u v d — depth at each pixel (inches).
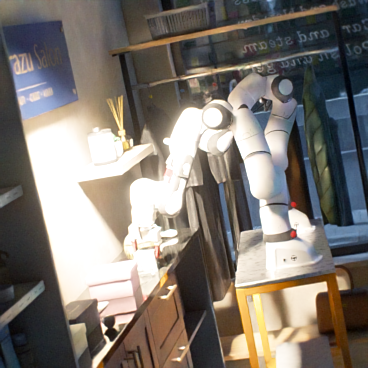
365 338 190.22
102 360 118.86
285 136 170.73
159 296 151.18
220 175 184.97
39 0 157.52
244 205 200.21
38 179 144.44
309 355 171.51
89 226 163.77
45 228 110.25
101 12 192.02
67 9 171.12
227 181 185.53
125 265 148.60
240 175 200.88
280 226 150.08
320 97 193.20
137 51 209.25
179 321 160.78
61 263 148.08
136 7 207.44
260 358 212.49
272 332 205.11
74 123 164.85
